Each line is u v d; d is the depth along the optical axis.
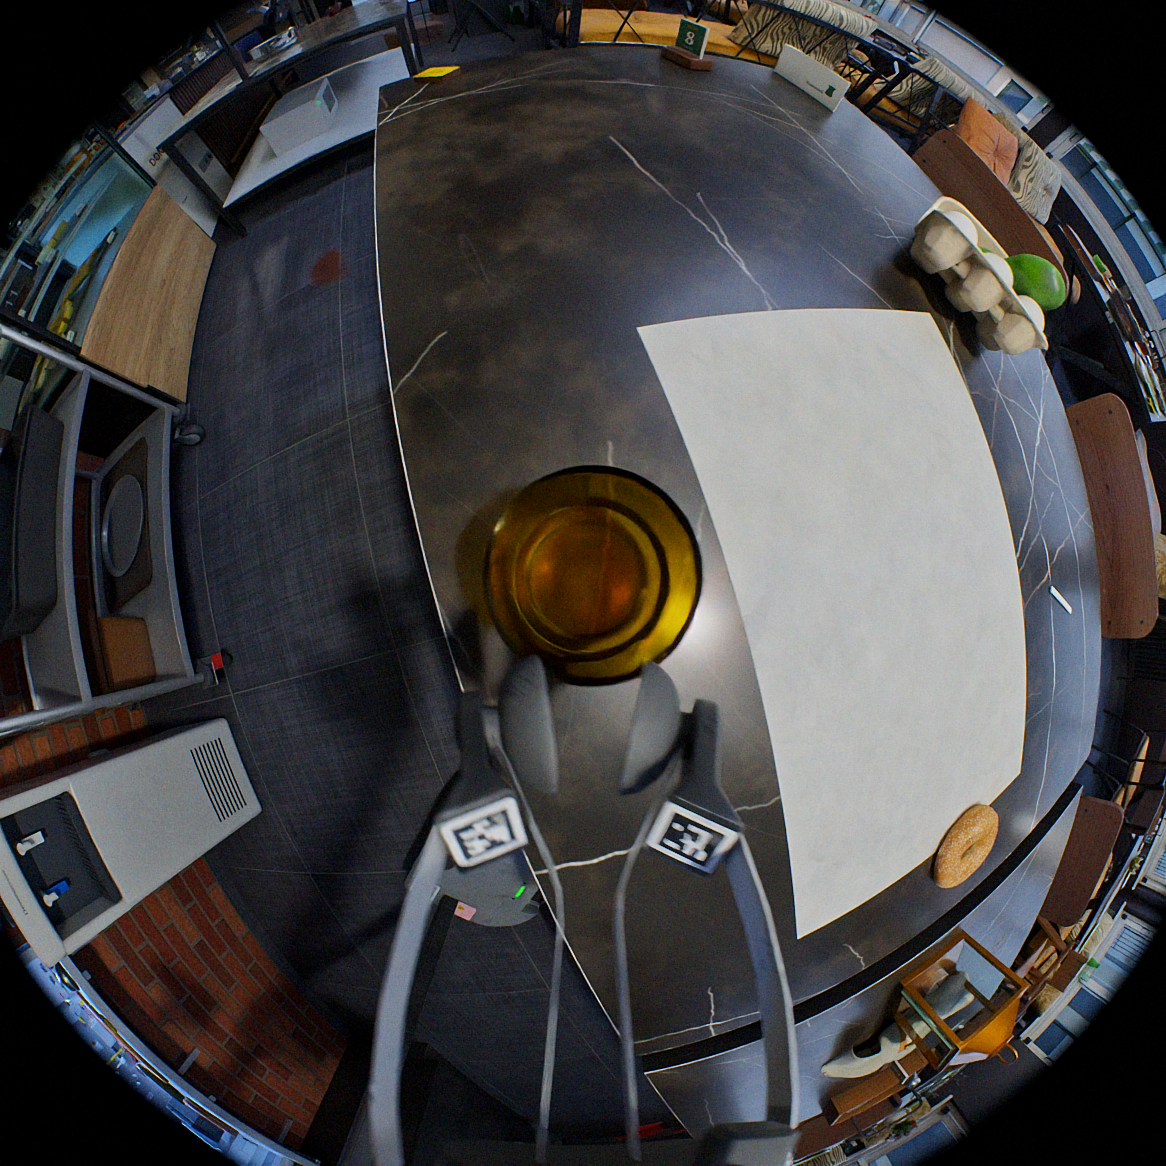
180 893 0.659
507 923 0.800
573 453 0.233
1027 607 0.243
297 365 0.956
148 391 0.722
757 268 0.238
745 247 0.238
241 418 0.949
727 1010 0.232
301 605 0.952
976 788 0.240
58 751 0.422
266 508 0.951
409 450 0.230
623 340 0.234
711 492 0.234
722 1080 0.231
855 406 0.238
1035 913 0.249
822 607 0.235
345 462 0.959
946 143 0.216
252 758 0.941
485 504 0.231
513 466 0.232
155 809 0.527
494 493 0.231
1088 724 0.249
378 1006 0.935
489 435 0.231
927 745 0.238
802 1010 0.252
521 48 0.993
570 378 0.233
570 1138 0.937
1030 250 0.223
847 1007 0.236
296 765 0.946
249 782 0.915
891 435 0.239
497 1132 0.654
